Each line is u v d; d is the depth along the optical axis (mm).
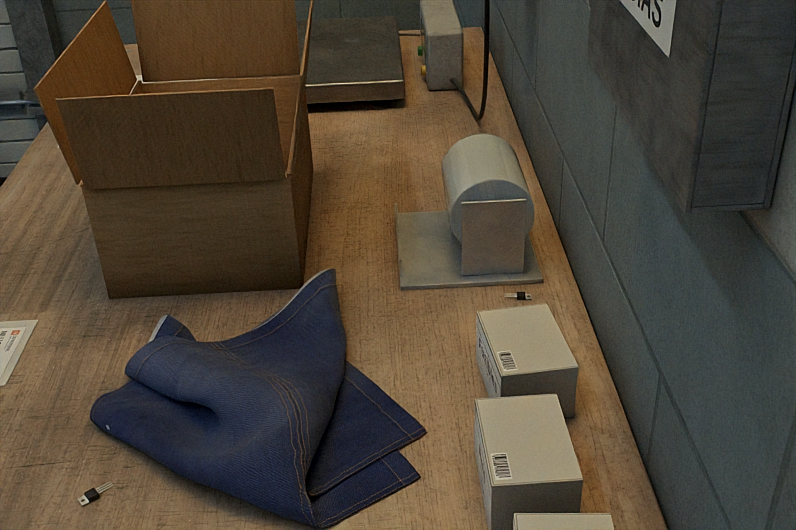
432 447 807
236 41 1192
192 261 1005
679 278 668
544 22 1142
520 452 714
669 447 714
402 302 1000
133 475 792
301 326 943
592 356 907
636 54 577
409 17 3100
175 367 855
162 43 1190
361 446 804
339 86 1431
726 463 593
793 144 473
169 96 879
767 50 454
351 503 752
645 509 737
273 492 731
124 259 1001
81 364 928
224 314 993
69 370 921
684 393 670
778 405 508
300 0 3056
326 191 1229
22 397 888
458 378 886
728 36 450
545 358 812
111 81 1107
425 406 854
